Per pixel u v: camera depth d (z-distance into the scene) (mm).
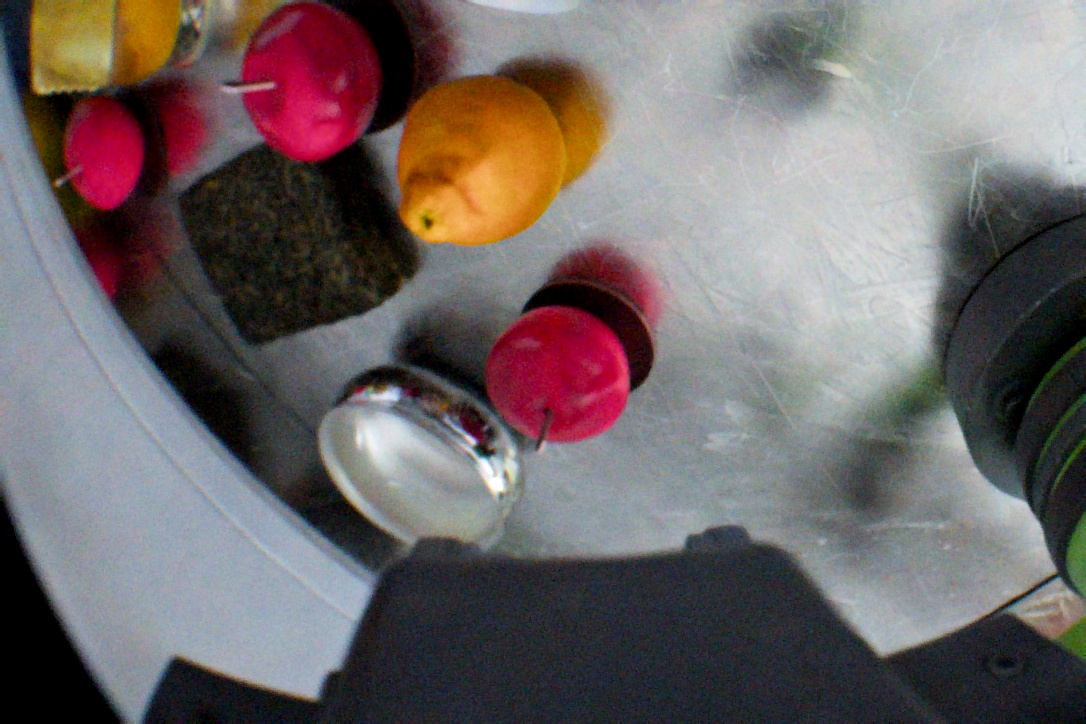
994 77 272
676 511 312
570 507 296
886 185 277
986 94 274
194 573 121
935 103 270
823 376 302
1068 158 293
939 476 342
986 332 274
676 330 276
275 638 148
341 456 210
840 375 304
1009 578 395
